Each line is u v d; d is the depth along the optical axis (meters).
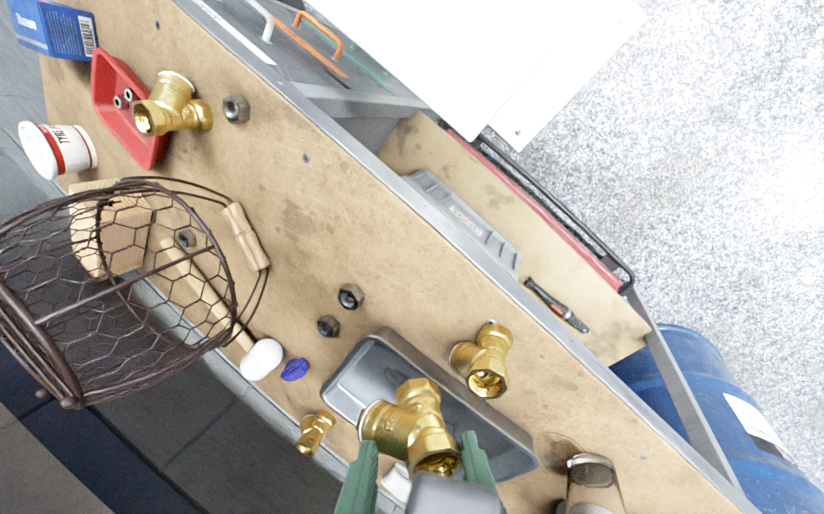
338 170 0.331
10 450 0.358
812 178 0.769
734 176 0.844
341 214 0.353
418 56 0.281
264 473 0.535
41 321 0.150
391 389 0.451
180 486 0.449
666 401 0.827
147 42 0.350
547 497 0.447
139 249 0.548
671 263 1.017
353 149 0.328
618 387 0.340
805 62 0.679
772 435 0.695
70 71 0.432
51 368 0.197
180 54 0.340
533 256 0.867
